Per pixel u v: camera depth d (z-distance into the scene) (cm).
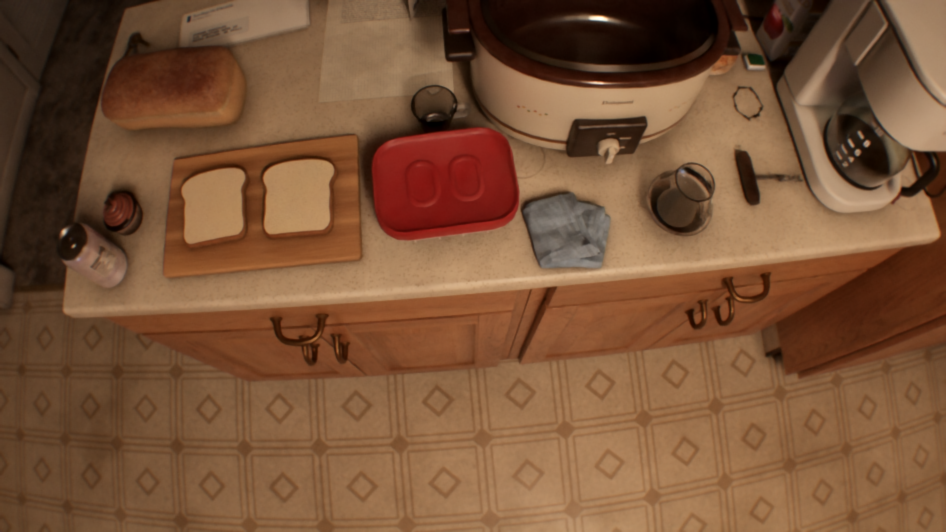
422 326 102.4
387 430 159.2
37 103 199.3
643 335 134.0
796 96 84.1
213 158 84.0
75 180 186.1
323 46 93.1
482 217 74.4
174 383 162.1
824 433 157.1
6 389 158.0
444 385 163.9
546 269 79.9
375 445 157.7
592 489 153.5
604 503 152.1
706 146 87.0
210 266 78.0
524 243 81.2
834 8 69.2
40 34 199.5
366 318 94.1
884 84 61.5
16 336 165.0
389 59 91.9
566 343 132.9
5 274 166.8
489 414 161.1
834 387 162.2
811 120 84.2
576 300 95.1
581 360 166.5
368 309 89.0
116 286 78.4
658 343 146.2
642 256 80.7
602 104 72.0
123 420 157.2
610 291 92.0
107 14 215.3
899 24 56.2
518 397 162.8
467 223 73.8
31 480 147.5
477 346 123.8
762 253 80.9
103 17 214.8
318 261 78.8
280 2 96.1
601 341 133.9
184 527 146.7
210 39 93.5
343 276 79.4
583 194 83.8
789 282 101.4
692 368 165.4
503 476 155.0
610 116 74.7
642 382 164.1
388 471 155.2
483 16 71.0
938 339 128.6
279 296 78.4
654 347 151.6
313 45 93.2
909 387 161.0
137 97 77.4
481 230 75.3
